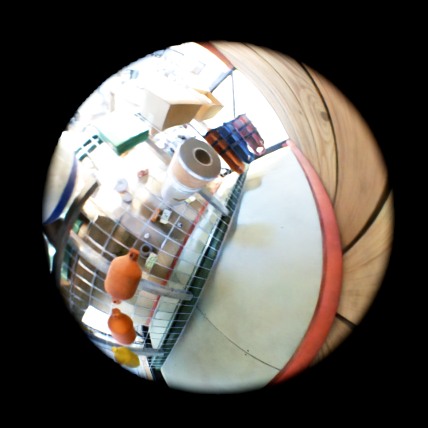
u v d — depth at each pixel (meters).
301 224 0.325
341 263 0.091
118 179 0.383
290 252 0.303
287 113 0.218
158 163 0.807
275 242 0.380
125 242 0.556
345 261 0.078
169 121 0.310
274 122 0.853
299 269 0.238
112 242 0.478
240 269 0.424
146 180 0.727
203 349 0.183
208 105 0.380
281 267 0.295
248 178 0.951
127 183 0.431
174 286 0.704
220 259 0.561
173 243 0.869
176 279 0.755
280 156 0.743
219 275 0.485
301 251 0.269
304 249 0.264
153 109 0.214
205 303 0.406
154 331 0.403
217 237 0.574
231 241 0.593
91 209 0.206
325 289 0.093
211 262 0.504
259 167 0.924
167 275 0.768
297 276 0.229
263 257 0.380
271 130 0.991
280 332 0.127
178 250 0.901
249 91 0.551
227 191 1.137
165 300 0.649
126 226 0.586
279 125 0.855
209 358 0.131
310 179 0.281
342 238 0.109
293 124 0.248
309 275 0.197
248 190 0.809
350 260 0.060
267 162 0.862
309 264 0.219
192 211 1.056
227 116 1.044
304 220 0.321
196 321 0.342
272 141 1.147
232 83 0.303
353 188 0.054
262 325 0.184
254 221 0.553
